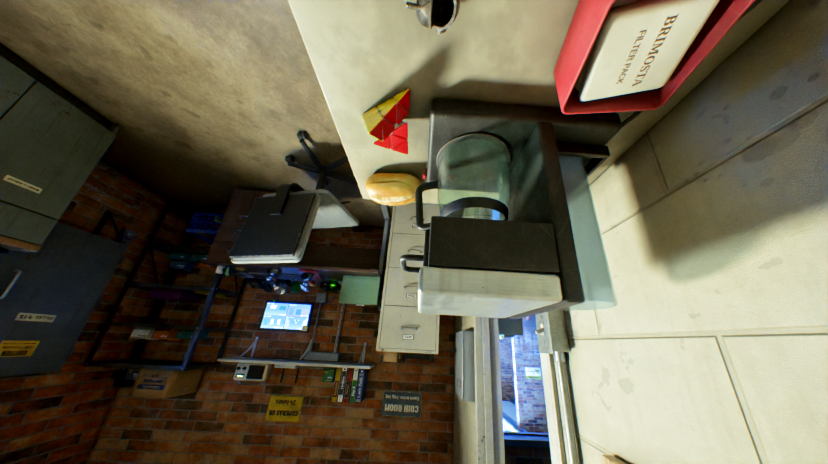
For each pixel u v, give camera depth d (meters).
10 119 1.173
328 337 2.403
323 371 2.293
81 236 1.686
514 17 0.273
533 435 2.272
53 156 1.314
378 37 0.297
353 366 2.085
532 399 6.765
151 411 2.123
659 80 0.264
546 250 0.278
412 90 0.358
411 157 0.487
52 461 1.797
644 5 0.211
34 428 1.702
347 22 0.285
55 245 1.570
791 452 0.233
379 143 0.382
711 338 0.302
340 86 0.358
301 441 2.092
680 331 0.338
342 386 2.052
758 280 0.263
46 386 1.745
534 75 0.330
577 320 0.561
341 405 2.200
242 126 1.561
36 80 1.274
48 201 1.306
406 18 0.279
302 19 0.284
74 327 1.680
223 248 1.978
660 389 0.361
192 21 1.044
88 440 1.990
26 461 1.676
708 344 0.305
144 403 2.142
